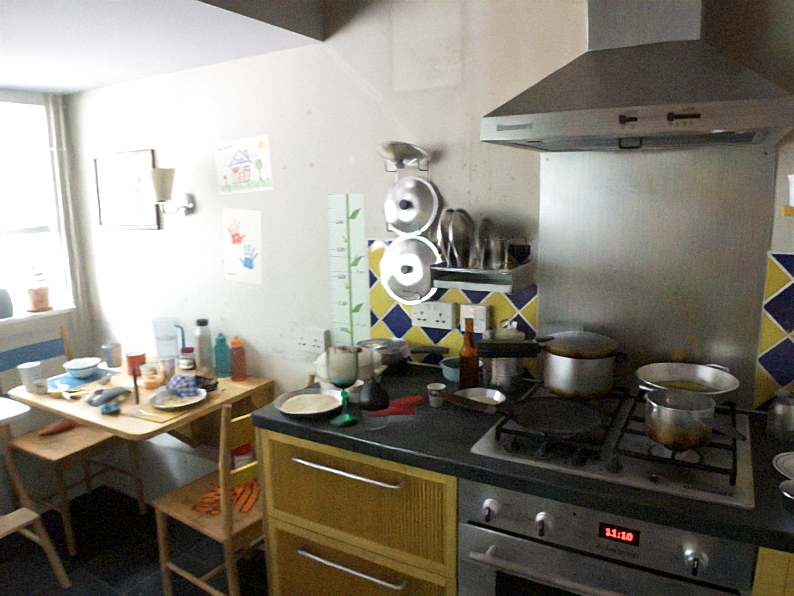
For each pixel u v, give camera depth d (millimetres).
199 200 2424
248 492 2029
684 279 1532
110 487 2971
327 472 1496
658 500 1087
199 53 2081
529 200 1721
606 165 1584
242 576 2264
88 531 2570
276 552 1647
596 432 1393
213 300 2482
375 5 1865
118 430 1879
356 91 1955
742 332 1481
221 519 1764
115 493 2914
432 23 1778
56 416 2867
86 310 2976
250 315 2384
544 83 1288
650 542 1098
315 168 2094
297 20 1859
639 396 1541
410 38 1824
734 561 1024
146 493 2807
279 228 2227
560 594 1215
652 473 1181
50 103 2690
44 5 1472
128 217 2675
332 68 1988
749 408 1501
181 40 1894
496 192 1768
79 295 2903
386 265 1970
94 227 2837
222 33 1832
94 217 2824
